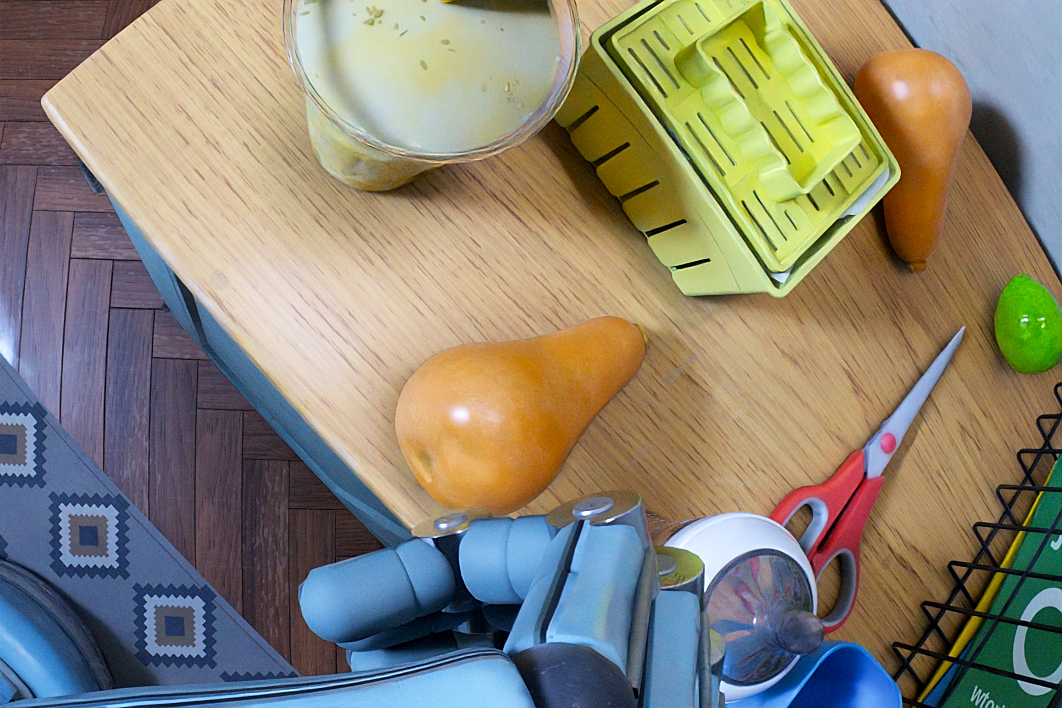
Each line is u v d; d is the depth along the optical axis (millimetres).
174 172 349
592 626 96
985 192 496
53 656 904
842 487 432
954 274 481
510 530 137
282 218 363
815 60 361
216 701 79
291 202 364
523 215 396
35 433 1109
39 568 1097
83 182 1150
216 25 356
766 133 329
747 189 347
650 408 411
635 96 331
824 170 339
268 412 1077
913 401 454
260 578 1205
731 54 352
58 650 920
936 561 466
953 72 404
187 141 351
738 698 294
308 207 366
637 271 413
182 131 350
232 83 358
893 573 455
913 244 441
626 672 93
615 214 411
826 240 360
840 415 446
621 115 351
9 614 889
